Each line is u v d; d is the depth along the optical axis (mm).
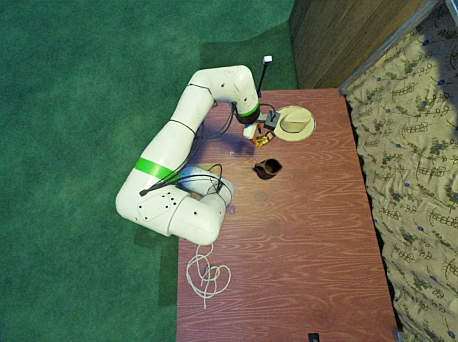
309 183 1020
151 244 1660
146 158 384
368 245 941
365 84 1001
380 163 923
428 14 665
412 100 760
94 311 1526
